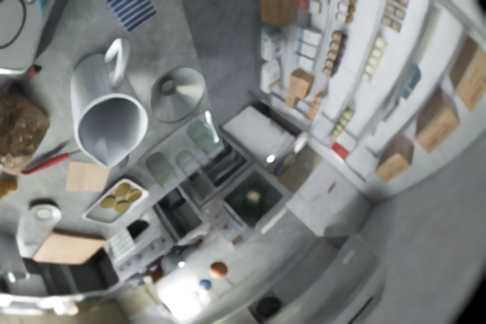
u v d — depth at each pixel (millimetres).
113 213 548
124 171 474
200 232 1701
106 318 1148
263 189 2139
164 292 1735
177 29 313
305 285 1385
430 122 539
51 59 170
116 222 597
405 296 310
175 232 1639
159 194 692
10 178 181
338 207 2013
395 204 1296
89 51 220
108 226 573
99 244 563
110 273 1892
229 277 1797
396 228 992
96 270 1849
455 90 264
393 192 1429
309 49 1193
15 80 127
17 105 129
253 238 2033
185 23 313
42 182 269
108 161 215
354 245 1035
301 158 2501
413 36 496
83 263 1707
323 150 2328
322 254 1595
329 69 1139
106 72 183
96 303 1102
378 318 356
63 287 997
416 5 305
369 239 1351
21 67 75
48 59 165
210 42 1352
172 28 304
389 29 649
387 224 1205
